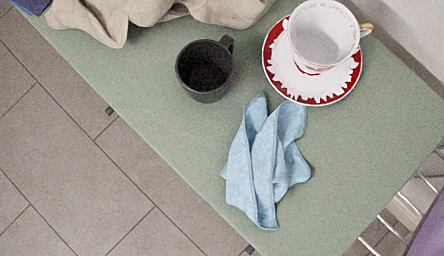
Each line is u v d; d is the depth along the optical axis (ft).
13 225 5.451
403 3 2.543
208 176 2.596
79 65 2.723
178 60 2.438
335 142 2.628
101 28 2.592
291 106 2.650
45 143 5.642
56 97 5.751
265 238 2.531
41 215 5.475
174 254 5.388
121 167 5.582
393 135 2.633
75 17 2.551
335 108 2.665
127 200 5.508
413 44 2.767
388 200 2.564
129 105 2.675
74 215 5.475
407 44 2.817
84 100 5.741
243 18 2.670
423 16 2.491
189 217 5.468
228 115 2.660
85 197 5.516
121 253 5.391
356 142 2.627
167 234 5.432
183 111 2.666
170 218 5.467
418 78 2.697
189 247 5.402
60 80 5.793
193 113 2.664
